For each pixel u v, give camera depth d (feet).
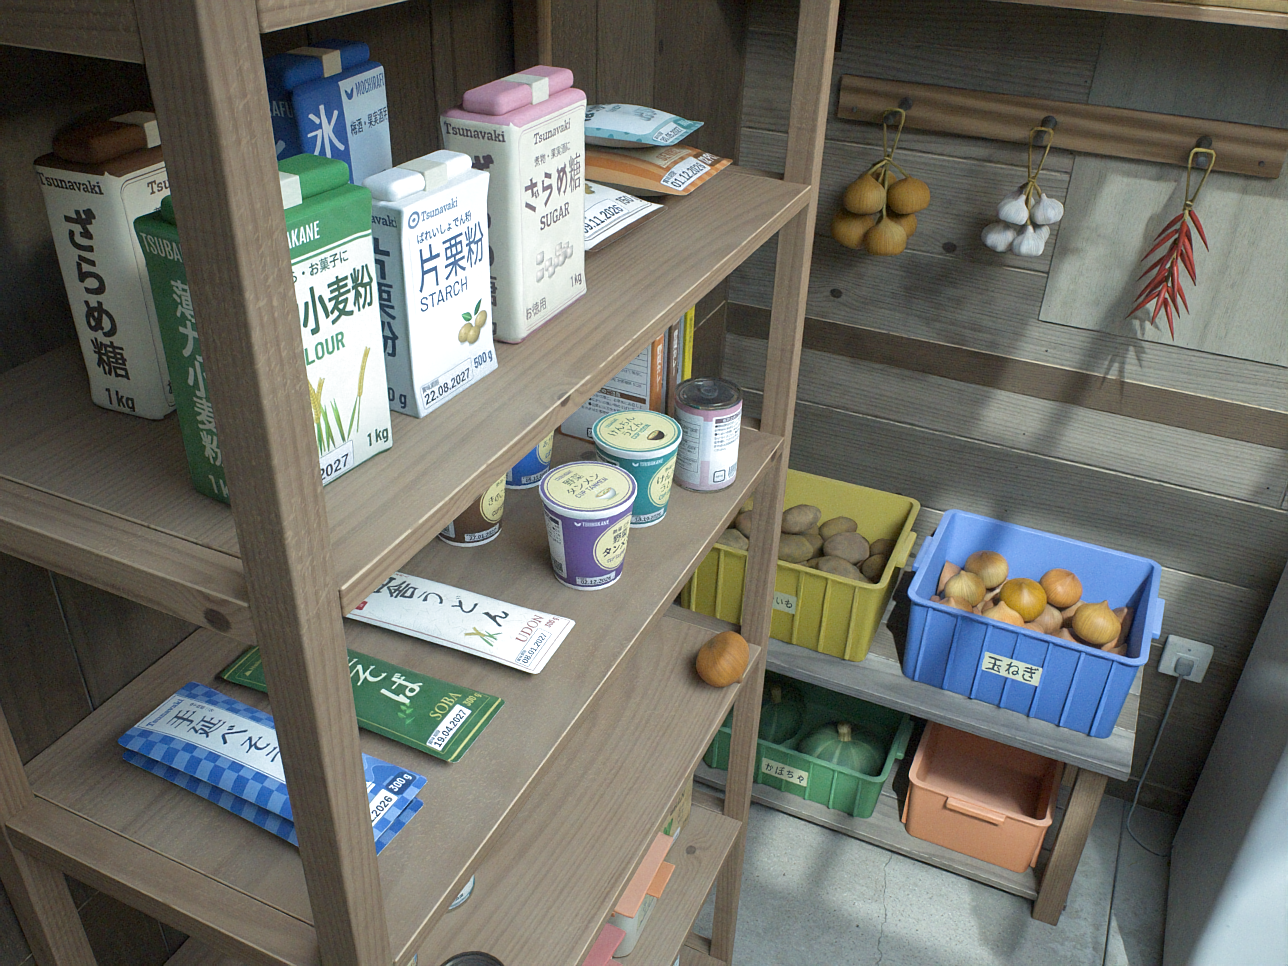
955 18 6.113
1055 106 6.050
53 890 3.059
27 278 2.688
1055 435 6.998
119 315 2.326
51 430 2.425
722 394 4.178
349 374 2.192
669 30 5.668
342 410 2.206
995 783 7.877
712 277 3.355
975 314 6.852
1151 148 5.949
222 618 1.987
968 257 6.701
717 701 4.917
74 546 2.081
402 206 2.268
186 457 2.343
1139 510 6.996
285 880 2.712
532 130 2.633
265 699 3.245
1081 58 5.945
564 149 2.798
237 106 1.478
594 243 3.256
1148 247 6.237
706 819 5.875
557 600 3.678
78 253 2.281
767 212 3.814
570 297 3.030
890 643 7.140
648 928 5.301
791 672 6.935
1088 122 6.019
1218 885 5.854
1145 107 5.915
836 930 7.081
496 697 3.222
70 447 2.366
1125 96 5.931
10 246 2.625
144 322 2.338
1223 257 6.099
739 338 7.618
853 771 7.396
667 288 3.207
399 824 2.816
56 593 3.022
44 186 2.233
